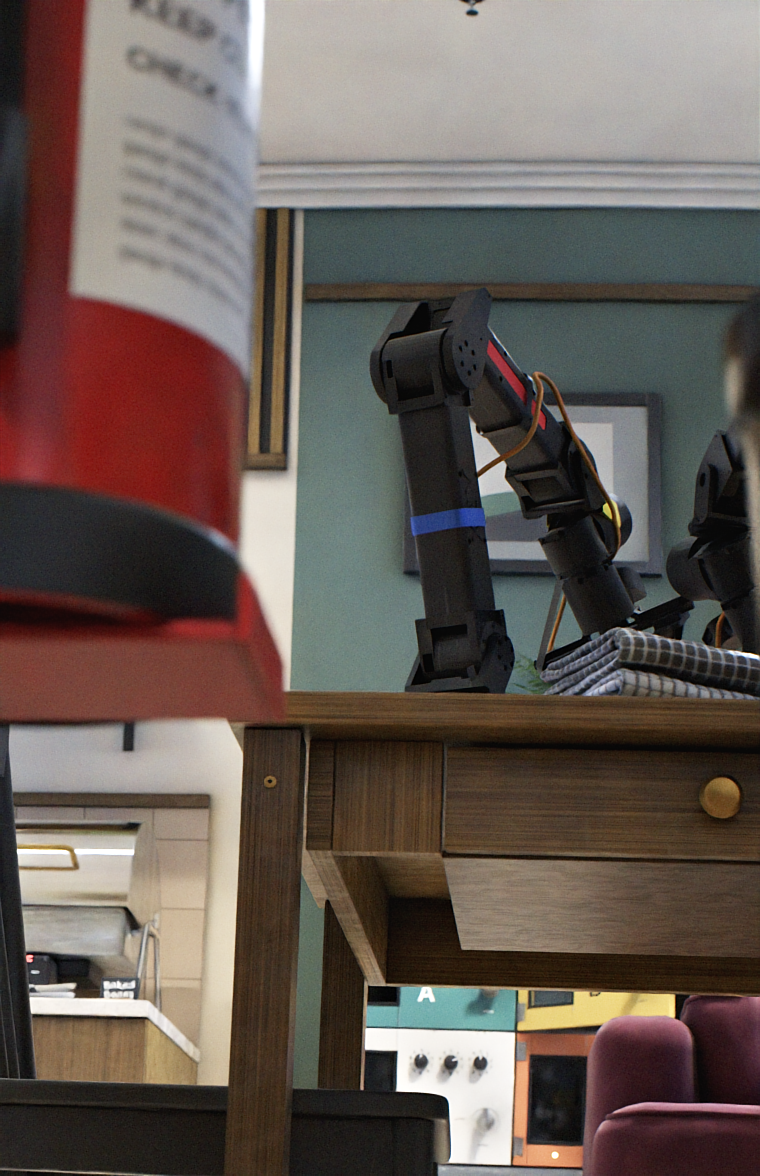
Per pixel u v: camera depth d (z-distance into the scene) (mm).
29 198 703
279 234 5497
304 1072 5256
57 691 764
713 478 2215
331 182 5465
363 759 1946
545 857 1925
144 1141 2079
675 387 5287
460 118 5184
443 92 5075
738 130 5103
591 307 5350
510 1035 4858
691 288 5291
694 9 4628
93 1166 2083
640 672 1913
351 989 2582
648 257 5338
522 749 1919
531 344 5366
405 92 5090
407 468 2180
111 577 693
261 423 5458
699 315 5297
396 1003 4912
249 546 5434
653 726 1854
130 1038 4646
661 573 5214
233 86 745
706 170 5267
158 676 741
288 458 5444
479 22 4770
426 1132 2032
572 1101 5117
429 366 2141
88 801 5407
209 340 728
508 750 1922
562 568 2377
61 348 699
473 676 2154
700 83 4920
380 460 5400
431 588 2188
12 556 687
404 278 5446
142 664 729
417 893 2541
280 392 5445
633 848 1892
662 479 5267
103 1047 4654
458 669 2182
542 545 2386
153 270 712
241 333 747
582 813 1903
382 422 5411
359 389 5432
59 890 4914
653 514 5234
